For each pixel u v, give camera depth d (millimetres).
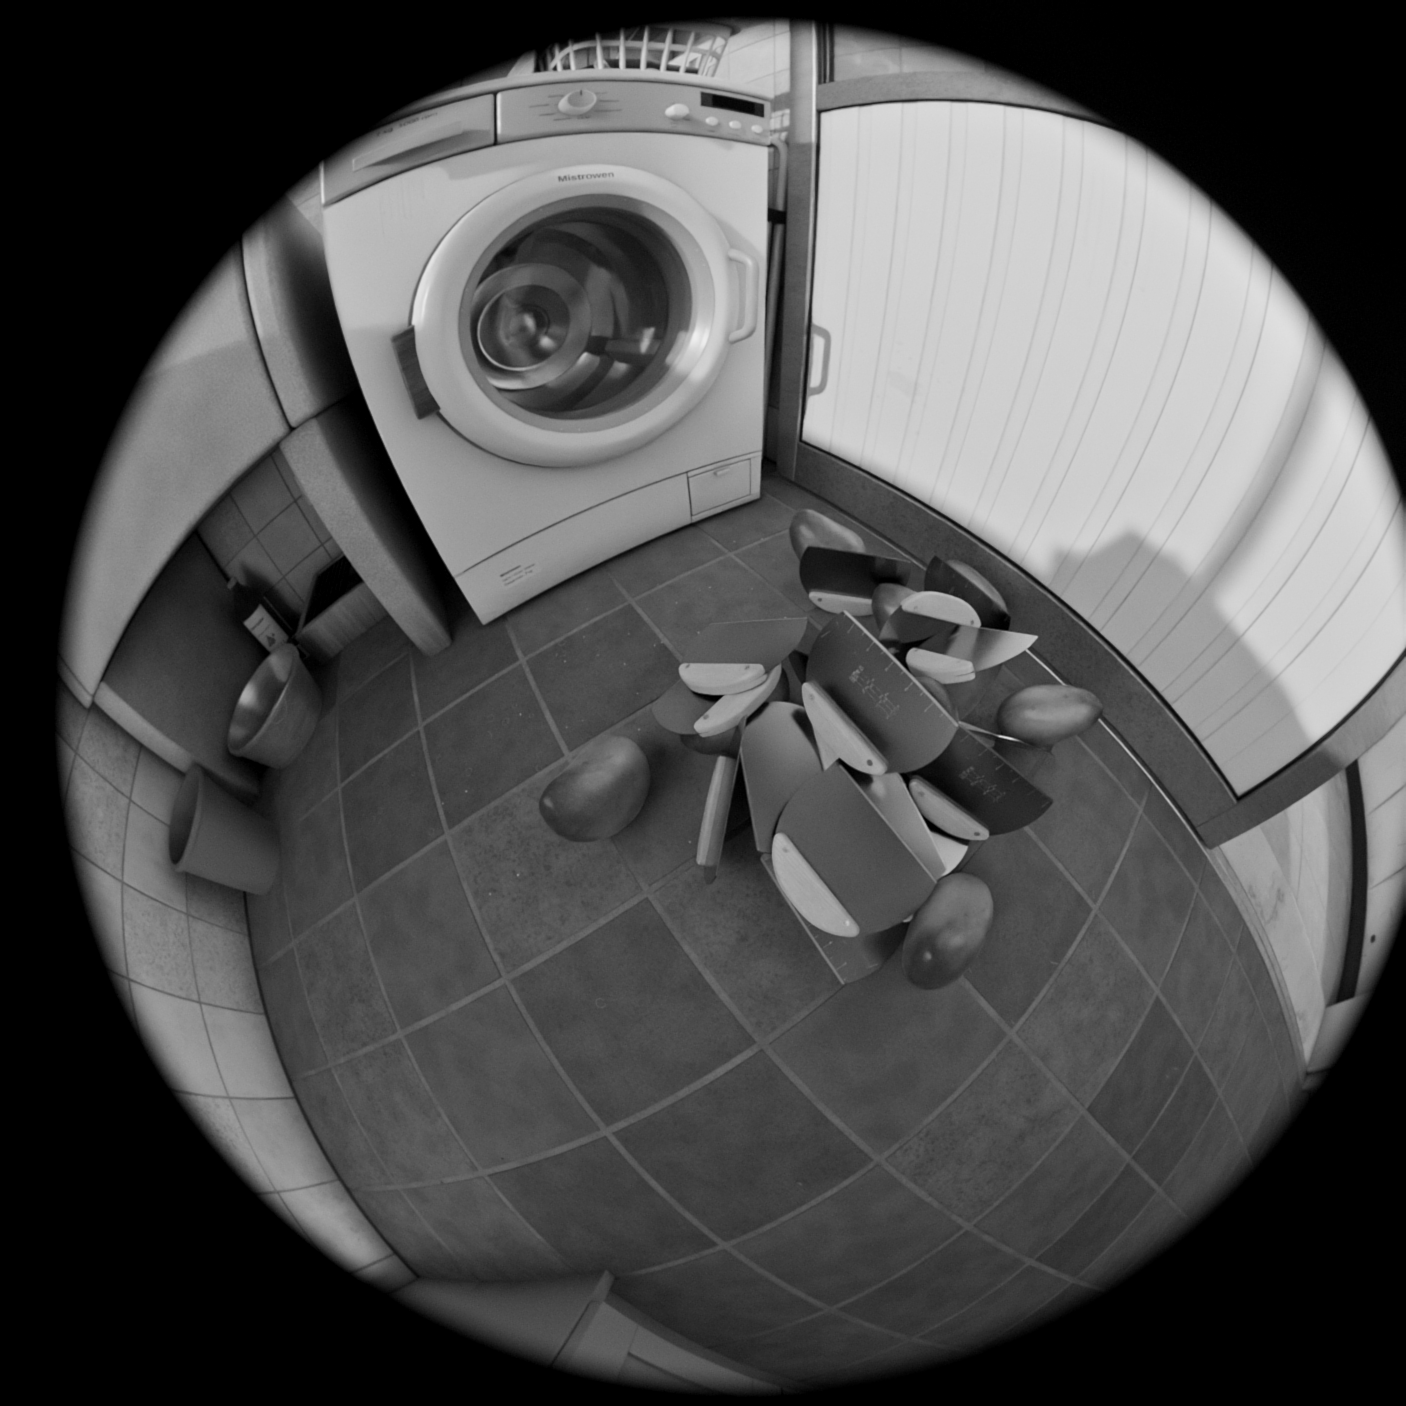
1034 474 423
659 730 503
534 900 384
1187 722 368
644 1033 315
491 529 487
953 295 324
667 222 254
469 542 476
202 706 289
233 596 426
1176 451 228
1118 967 307
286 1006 225
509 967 340
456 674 555
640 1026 319
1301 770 179
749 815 445
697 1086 286
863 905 333
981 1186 180
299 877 347
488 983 326
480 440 361
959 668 362
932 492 590
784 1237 170
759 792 397
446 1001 305
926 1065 287
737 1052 307
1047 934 350
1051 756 478
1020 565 527
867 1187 206
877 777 399
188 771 233
